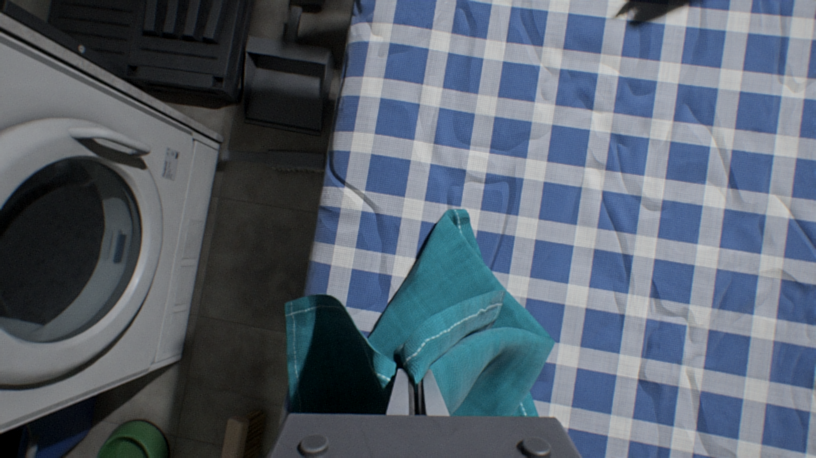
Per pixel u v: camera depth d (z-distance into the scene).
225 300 1.191
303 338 0.272
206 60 1.129
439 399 0.146
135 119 0.873
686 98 0.263
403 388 0.154
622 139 0.265
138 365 1.003
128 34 1.208
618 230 0.262
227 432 1.059
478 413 0.253
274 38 1.222
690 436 0.252
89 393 0.868
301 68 1.205
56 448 1.075
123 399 1.201
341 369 0.264
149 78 1.140
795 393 0.249
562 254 0.264
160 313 1.055
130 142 0.753
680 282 0.258
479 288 0.258
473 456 0.090
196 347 1.191
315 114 1.196
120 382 0.952
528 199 0.268
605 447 0.256
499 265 0.267
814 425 0.247
